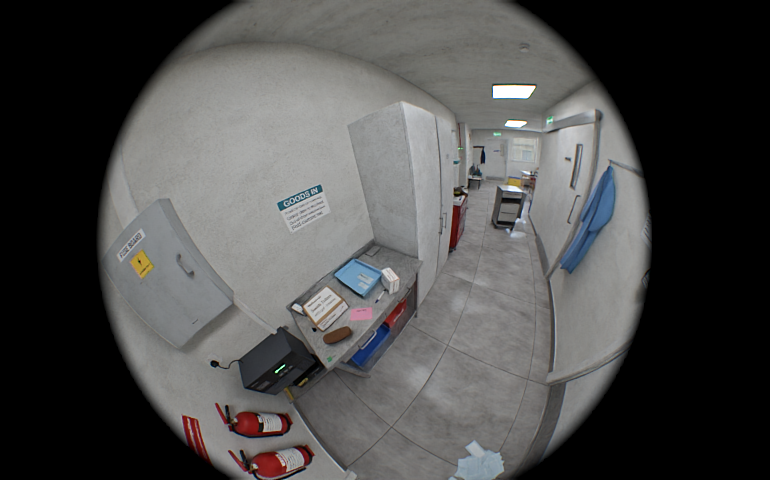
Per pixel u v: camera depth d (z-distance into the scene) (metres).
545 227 1.426
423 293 1.458
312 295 0.914
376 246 1.258
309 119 0.607
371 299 0.810
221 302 0.411
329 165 0.798
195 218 0.346
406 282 0.862
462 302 1.447
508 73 0.528
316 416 0.688
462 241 2.366
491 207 3.205
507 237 2.111
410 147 0.636
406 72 0.876
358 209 1.071
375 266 1.048
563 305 0.667
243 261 0.558
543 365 0.509
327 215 0.887
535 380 0.456
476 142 4.875
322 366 0.895
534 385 0.427
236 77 0.241
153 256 0.164
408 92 1.118
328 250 0.958
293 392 0.715
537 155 3.211
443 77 0.930
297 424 0.525
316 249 0.885
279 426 0.332
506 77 0.608
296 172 0.666
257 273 0.624
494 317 1.152
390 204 0.947
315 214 0.819
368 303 0.789
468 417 0.498
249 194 0.519
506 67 0.454
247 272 0.581
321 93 0.582
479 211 3.152
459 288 1.618
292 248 0.760
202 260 0.373
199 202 0.347
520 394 0.443
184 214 0.301
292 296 0.814
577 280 0.560
